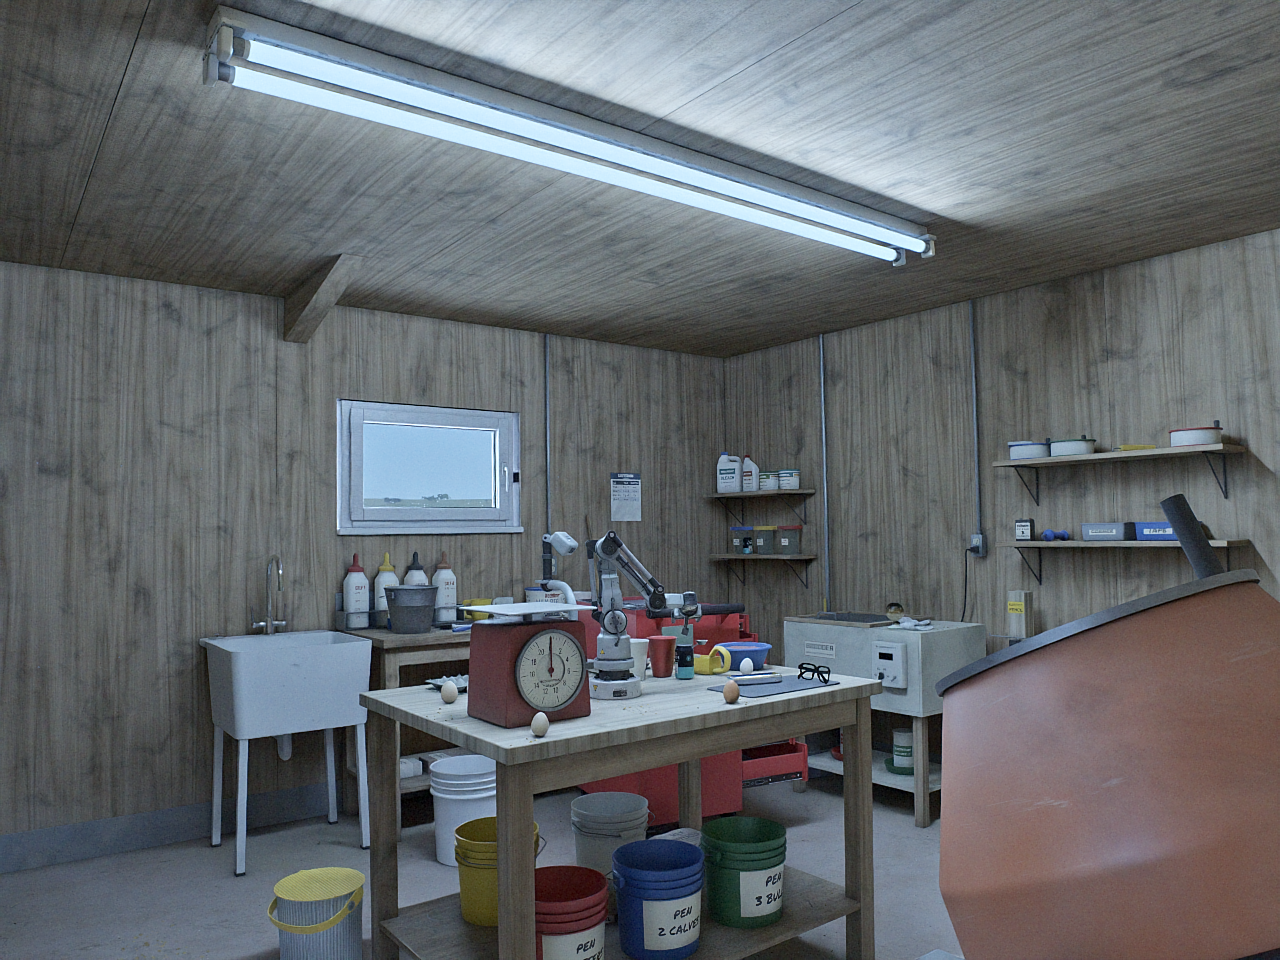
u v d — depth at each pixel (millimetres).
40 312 3535
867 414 4874
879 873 3321
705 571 5620
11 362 3467
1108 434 3834
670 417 5505
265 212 3036
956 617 4418
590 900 2086
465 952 2310
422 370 4535
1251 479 3387
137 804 3665
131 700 3673
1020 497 4158
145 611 3722
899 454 4704
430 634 3913
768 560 5453
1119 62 2114
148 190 2807
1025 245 3528
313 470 4180
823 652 4250
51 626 3511
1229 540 3262
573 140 2319
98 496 3636
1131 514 3751
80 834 3531
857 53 2080
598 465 5164
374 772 2528
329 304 3863
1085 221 3248
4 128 2338
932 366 4549
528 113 2271
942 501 4493
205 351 3913
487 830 2686
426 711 2285
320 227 3200
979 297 4329
